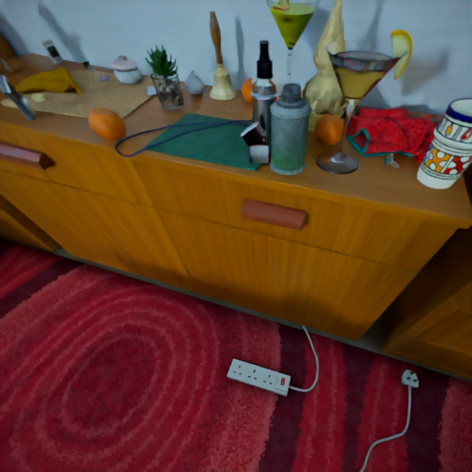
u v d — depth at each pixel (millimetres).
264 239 595
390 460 727
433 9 529
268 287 776
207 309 1018
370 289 619
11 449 741
